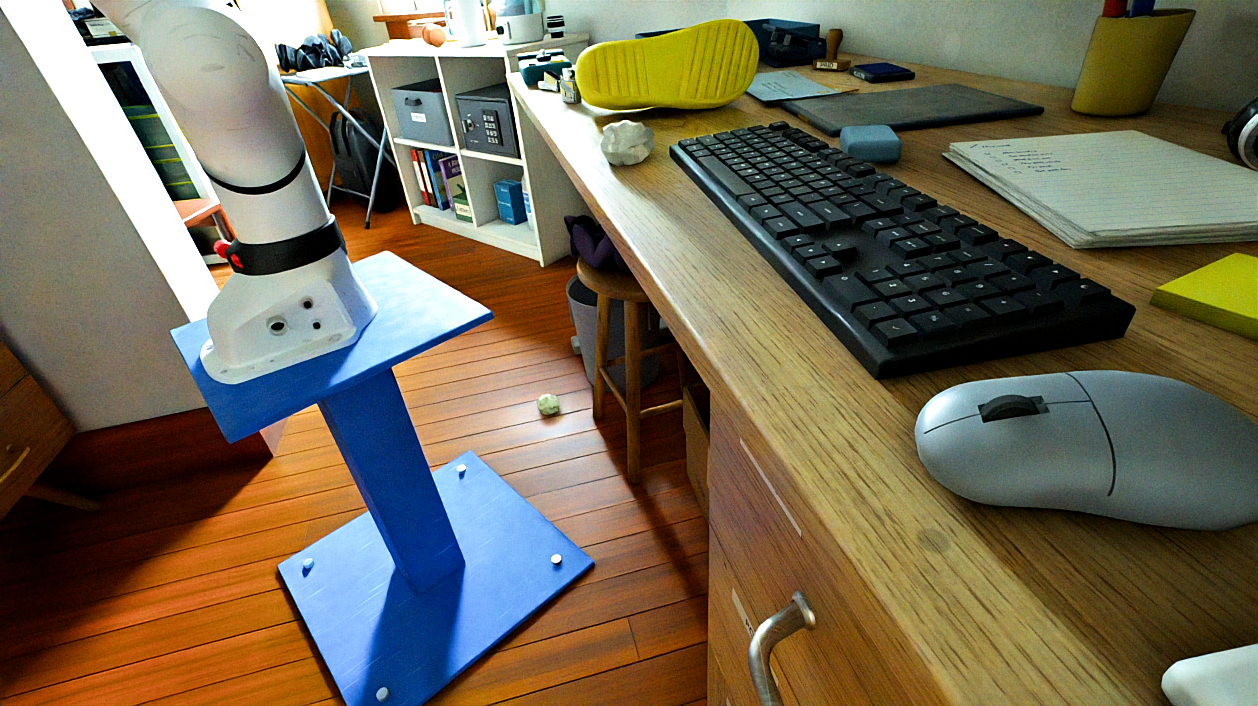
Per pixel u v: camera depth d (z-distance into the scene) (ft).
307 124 9.442
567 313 6.215
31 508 4.445
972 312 0.953
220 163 2.030
